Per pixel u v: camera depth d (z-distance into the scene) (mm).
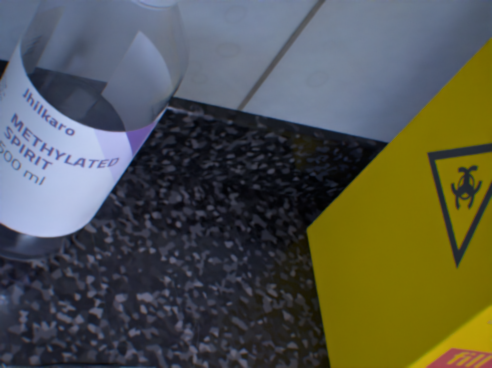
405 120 650
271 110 627
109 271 597
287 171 664
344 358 617
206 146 633
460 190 546
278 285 646
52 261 584
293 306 642
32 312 561
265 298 636
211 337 604
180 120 610
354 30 577
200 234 640
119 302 589
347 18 569
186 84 598
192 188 656
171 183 651
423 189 575
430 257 560
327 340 637
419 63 607
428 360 558
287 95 617
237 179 665
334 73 605
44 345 554
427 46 595
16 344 547
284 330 630
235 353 605
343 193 647
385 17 572
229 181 666
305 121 639
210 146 633
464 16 578
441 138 567
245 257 646
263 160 652
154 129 614
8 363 540
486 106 538
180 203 646
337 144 648
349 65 601
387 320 586
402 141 601
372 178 621
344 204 644
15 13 537
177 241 629
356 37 582
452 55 604
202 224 645
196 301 612
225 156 644
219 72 593
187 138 624
